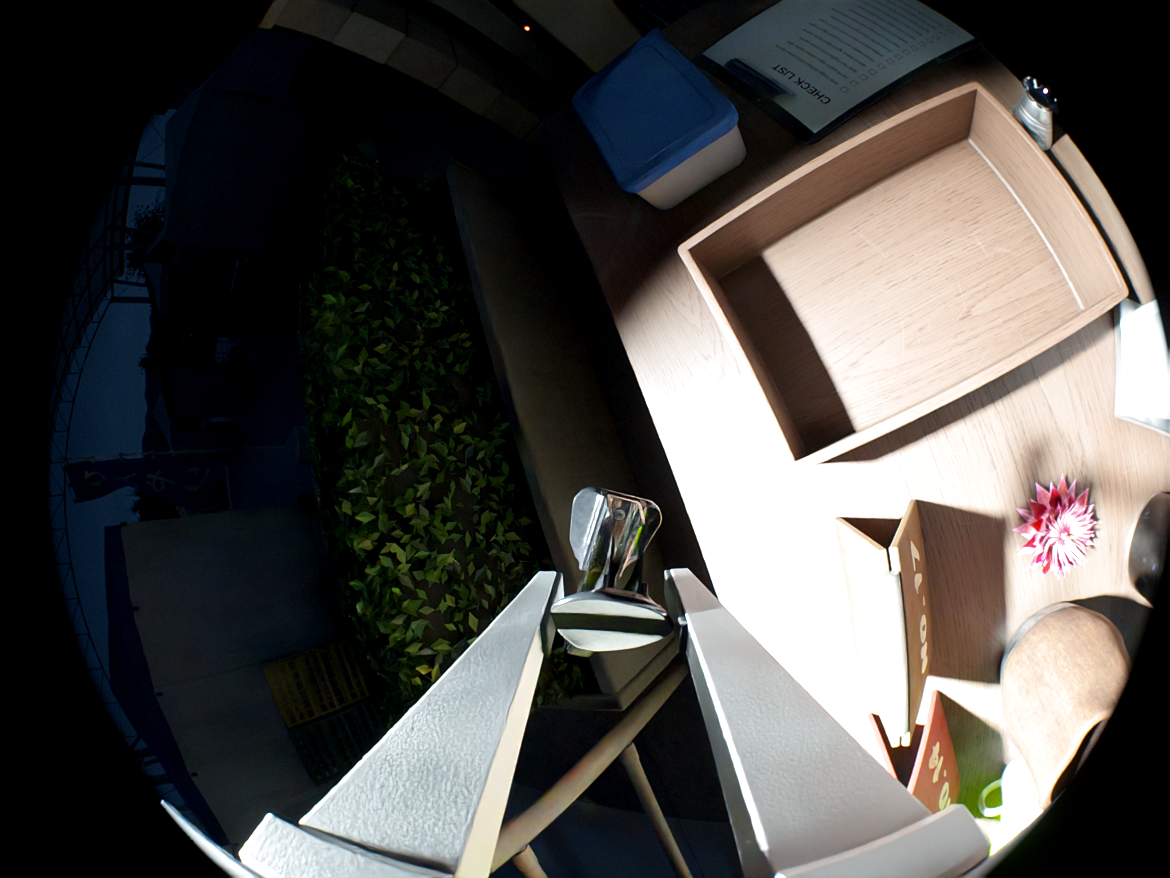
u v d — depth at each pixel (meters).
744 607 0.377
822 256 0.310
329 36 0.535
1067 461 0.197
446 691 0.064
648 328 0.424
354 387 0.681
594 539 0.130
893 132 0.204
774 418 0.276
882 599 0.201
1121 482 0.156
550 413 1.033
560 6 0.763
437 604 0.696
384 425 0.748
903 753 0.272
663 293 0.411
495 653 0.078
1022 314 0.210
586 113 0.360
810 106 0.292
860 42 0.239
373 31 0.592
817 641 0.334
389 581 0.626
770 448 0.358
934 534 0.274
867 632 0.251
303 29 0.462
